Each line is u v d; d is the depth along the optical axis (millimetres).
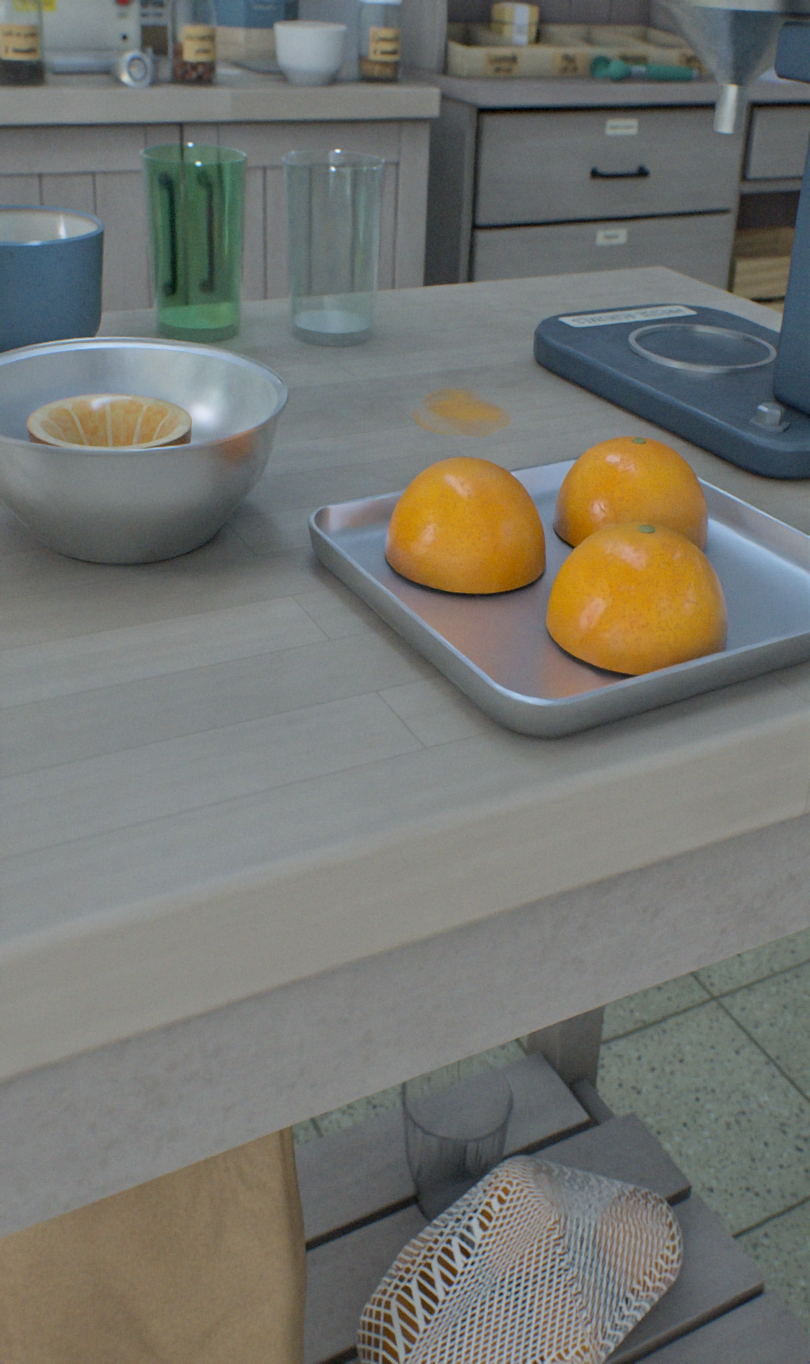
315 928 412
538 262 2668
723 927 582
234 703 478
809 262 711
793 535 597
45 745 448
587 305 1003
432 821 423
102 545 554
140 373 649
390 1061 511
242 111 2050
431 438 732
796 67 710
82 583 555
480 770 448
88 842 403
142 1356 722
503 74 2588
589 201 2676
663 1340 1073
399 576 569
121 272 2082
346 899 414
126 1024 390
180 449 525
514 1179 1004
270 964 408
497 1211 991
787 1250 1489
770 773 492
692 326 874
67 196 2005
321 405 771
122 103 1962
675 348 837
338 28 2175
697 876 562
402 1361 938
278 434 725
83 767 438
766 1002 1832
